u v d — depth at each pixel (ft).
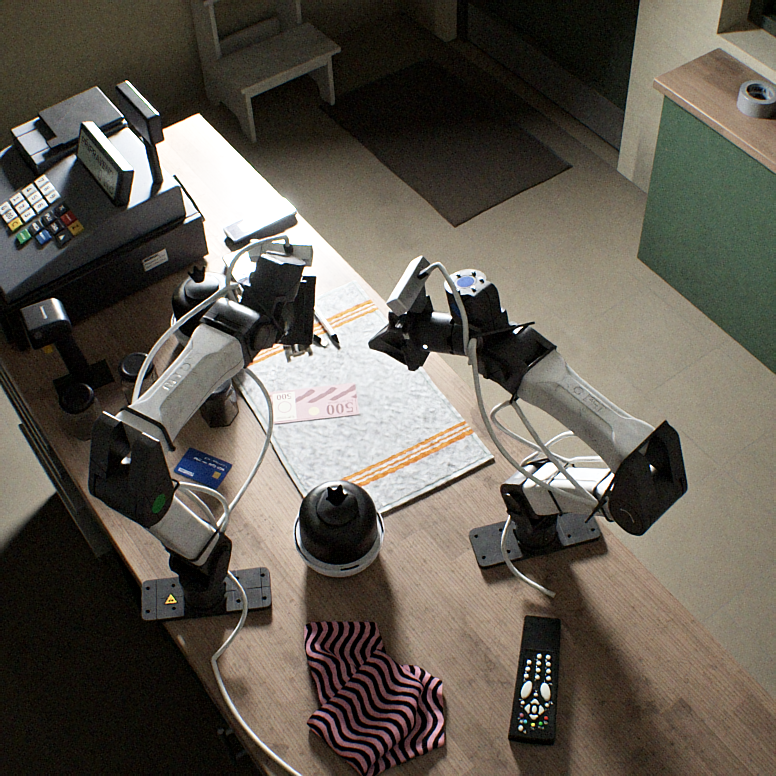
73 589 9.002
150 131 6.148
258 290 4.831
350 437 6.118
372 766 4.935
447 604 5.473
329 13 13.569
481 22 13.187
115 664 8.570
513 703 5.061
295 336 5.296
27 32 11.220
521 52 12.815
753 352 10.324
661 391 10.125
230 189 7.464
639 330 10.598
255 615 5.463
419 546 5.687
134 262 6.682
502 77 13.208
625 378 10.233
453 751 4.993
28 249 6.460
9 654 8.631
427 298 5.126
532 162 12.157
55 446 6.152
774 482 9.456
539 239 11.415
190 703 8.354
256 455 6.075
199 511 5.856
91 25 11.648
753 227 9.500
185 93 13.039
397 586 5.545
